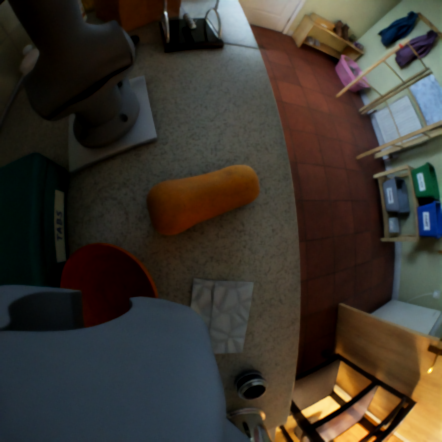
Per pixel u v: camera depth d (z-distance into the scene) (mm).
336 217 1347
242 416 209
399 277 1479
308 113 1344
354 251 1389
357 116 1524
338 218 1352
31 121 163
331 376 1110
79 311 72
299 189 1276
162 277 214
